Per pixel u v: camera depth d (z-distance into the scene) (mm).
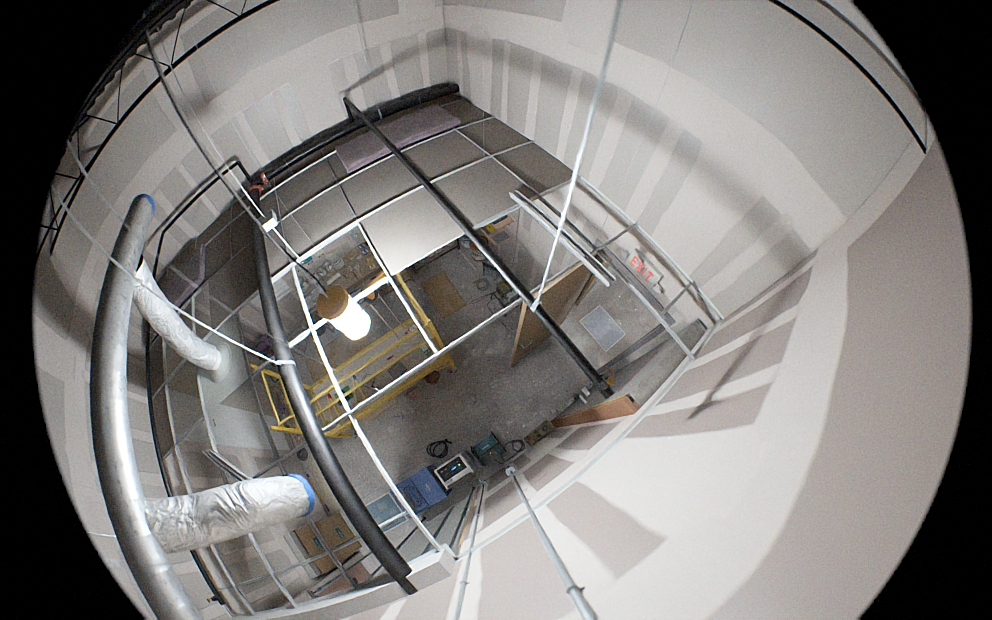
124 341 395
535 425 3845
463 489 3446
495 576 747
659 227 1803
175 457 1203
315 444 1137
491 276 4766
